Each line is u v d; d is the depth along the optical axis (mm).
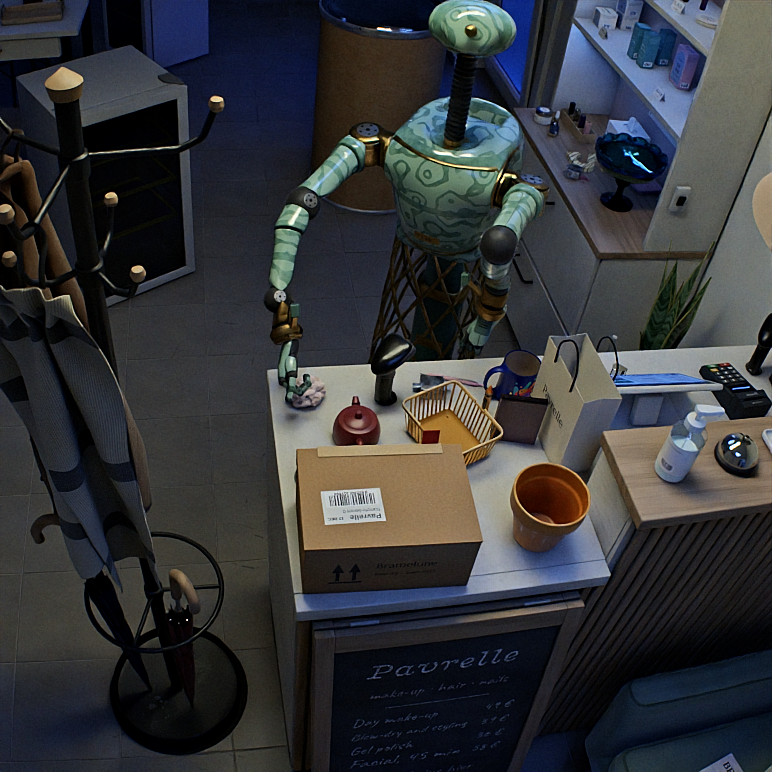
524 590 1479
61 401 1077
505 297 1780
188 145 1075
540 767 2119
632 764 1731
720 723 1877
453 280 2130
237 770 2034
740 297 2408
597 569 1512
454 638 1484
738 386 1839
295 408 1717
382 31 3197
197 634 1709
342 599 1418
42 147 1037
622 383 1692
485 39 1471
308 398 1697
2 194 1123
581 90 3016
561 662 1611
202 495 2646
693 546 1508
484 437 1715
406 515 1382
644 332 2455
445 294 1976
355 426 1613
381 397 1725
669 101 2372
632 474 1434
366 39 3241
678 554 1517
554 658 1596
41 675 2142
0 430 2729
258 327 3227
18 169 1134
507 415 1657
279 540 1709
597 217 2572
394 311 2319
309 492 1394
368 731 1641
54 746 2004
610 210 2611
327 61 3423
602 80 2997
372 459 1458
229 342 3151
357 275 3513
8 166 1122
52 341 993
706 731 1804
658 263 2514
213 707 2121
